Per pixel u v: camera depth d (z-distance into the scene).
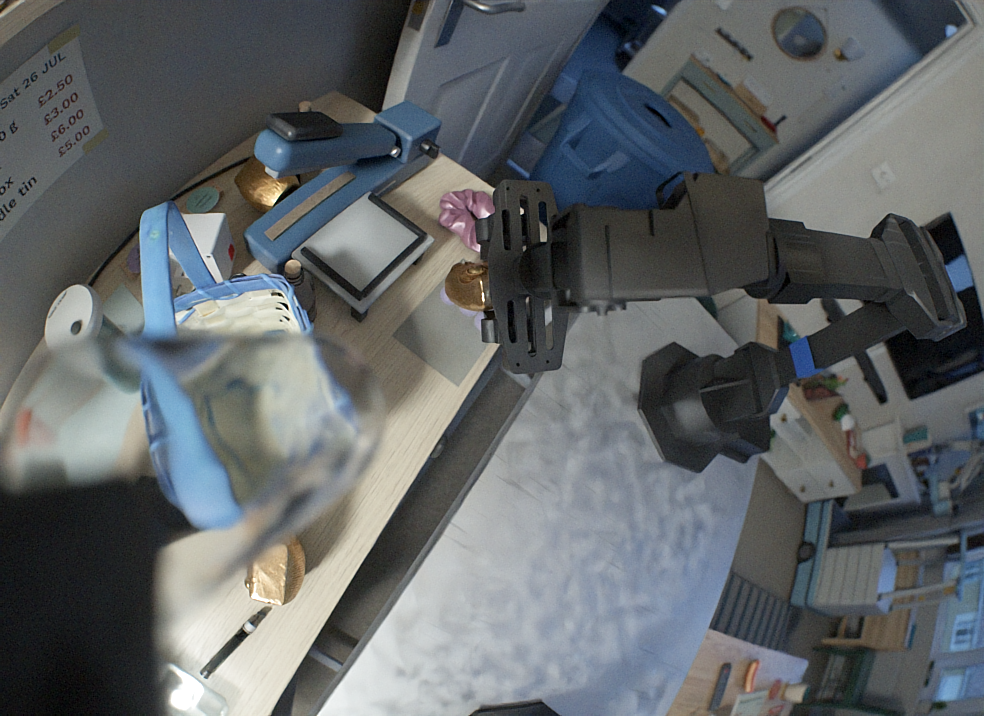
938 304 0.160
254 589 0.223
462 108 0.774
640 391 0.544
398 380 0.415
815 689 1.493
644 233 0.172
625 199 1.157
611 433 0.503
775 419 1.402
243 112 0.397
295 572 0.254
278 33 0.332
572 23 0.855
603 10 3.958
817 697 1.464
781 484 1.843
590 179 1.088
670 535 0.488
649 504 0.491
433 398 0.424
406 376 0.420
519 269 0.249
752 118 1.773
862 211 0.942
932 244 0.177
